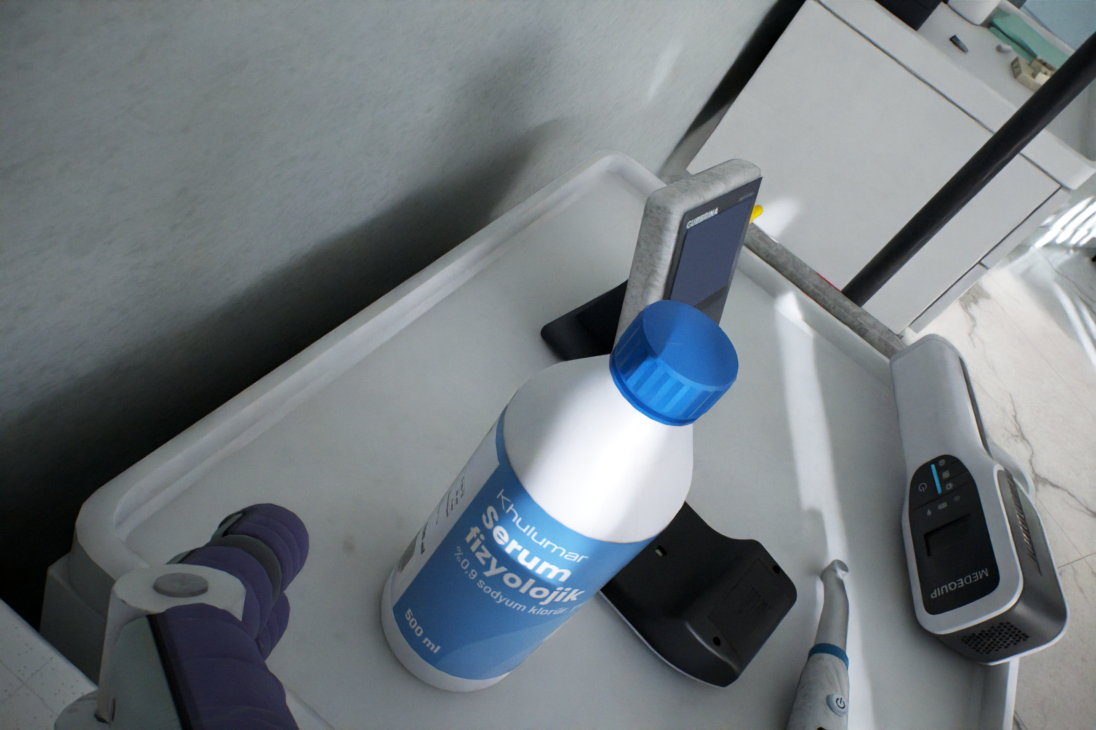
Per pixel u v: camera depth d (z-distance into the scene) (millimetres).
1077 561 2150
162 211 331
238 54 304
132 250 333
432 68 441
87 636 355
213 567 105
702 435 531
